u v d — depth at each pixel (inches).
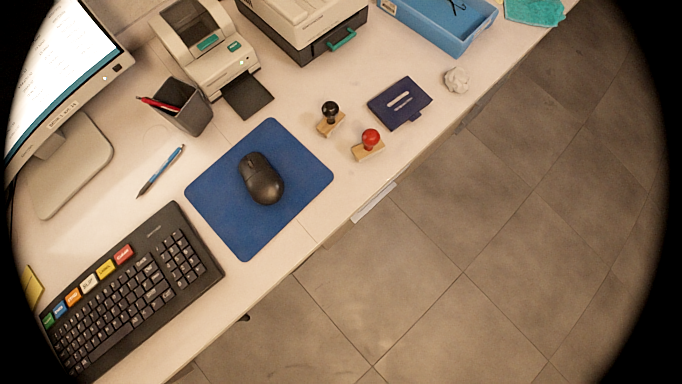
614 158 59.88
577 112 63.58
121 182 21.50
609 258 52.98
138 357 17.60
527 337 48.94
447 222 55.85
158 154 22.21
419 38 25.59
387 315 50.74
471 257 53.73
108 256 19.07
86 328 17.35
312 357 48.61
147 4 23.73
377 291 52.03
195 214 20.71
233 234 20.10
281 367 48.08
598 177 58.48
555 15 25.31
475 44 25.43
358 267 53.35
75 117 22.88
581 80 66.54
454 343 49.03
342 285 52.39
